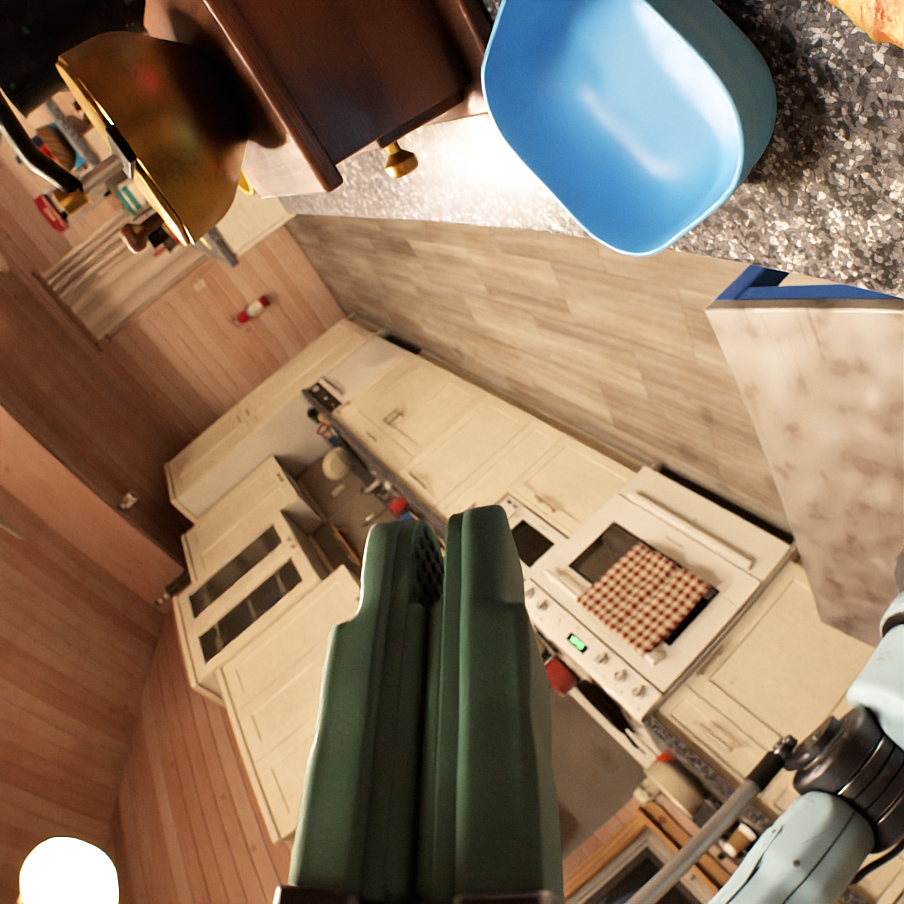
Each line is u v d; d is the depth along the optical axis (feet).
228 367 17.685
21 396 12.439
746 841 4.476
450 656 0.281
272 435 15.286
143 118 0.631
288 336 18.353
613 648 6.241
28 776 8.874
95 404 14.913
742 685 5.426
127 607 13.365
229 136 0.756
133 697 12.296
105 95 0.602
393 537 0.354
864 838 0.852
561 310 7.397
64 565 12.018
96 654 11.849
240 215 6.673
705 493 7.436
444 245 8.859
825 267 0.597
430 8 0.737
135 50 0.619
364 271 13.537
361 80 0.738
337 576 10.809
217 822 9.114
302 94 0.708
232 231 6.702
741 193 0.628
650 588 6.315
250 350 17.857
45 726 9.773
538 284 7.393
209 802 9.519
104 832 9.766
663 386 6.643
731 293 1.513
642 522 7.275
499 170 1.020
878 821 0.868
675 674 5.666
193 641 11.224
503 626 0.284
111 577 13.265
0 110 0.520
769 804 4.442
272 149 0.807
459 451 10.485
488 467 9.778
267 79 0.655
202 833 9.048
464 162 1.093
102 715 11.238
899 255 0.499
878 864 0.868
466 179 1.137
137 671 12.776
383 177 1.451
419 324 13.035
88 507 12.420
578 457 8.994
